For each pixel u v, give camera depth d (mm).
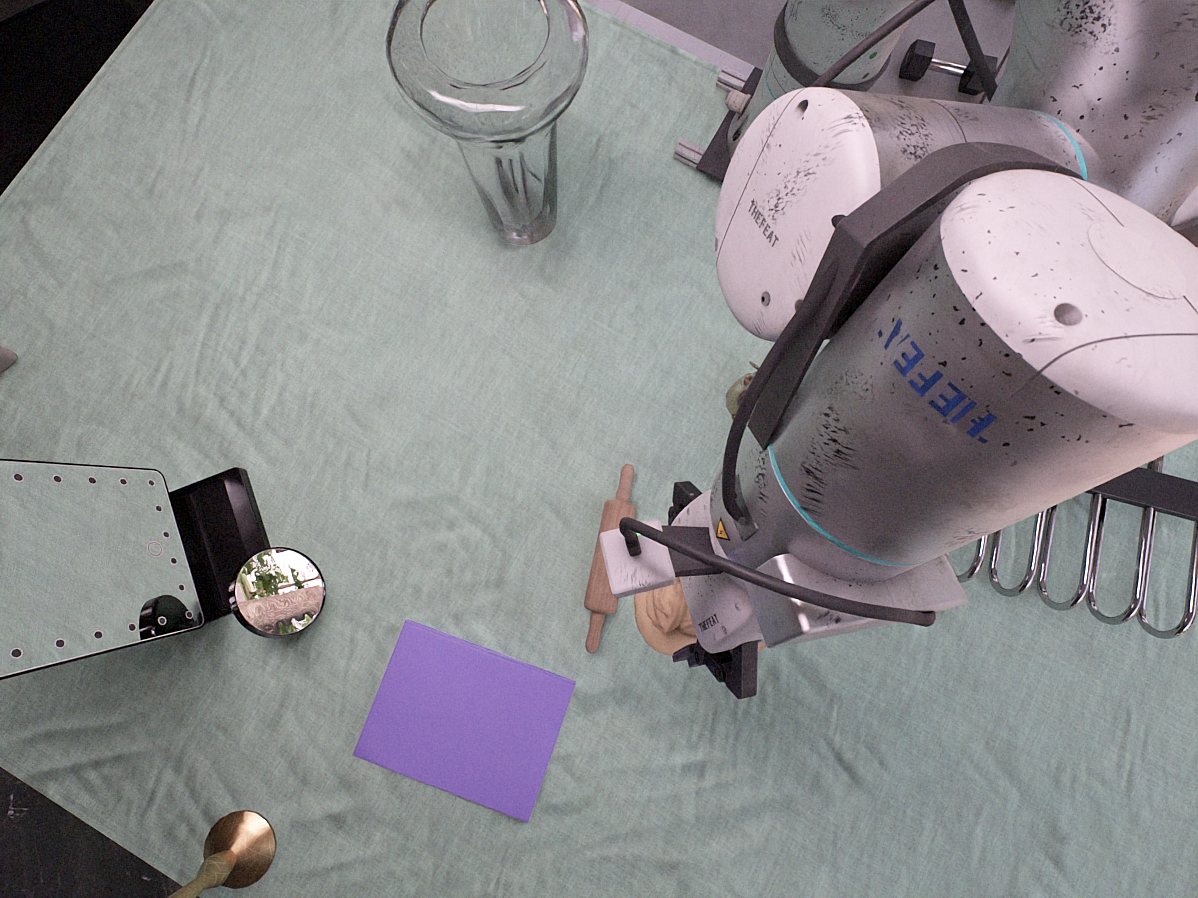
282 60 845
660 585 314
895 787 694
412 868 679
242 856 659
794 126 218
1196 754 700
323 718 704
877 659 717
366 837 684
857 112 201
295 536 738
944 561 274
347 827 685
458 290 791
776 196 231
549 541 738
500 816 688
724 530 294
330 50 848
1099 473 165
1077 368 141
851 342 203
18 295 788
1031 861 681
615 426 762
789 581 251
